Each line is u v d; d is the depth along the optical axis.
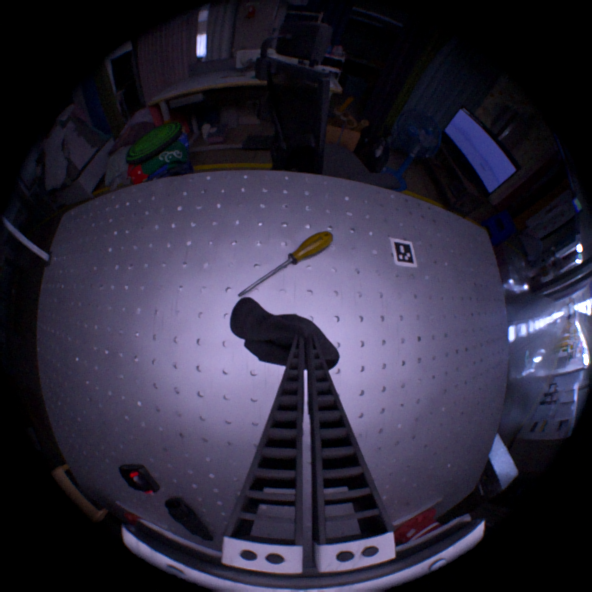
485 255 0.538
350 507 0.276
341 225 0.442
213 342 0.342
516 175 1.086
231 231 0.400
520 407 1.242
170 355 0.321
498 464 0.415
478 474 0.302
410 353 0.391
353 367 0.367
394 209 0.487
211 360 0.333
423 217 0.507
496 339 0.453
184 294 0.354
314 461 0.051
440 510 0.252
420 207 0.514
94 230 0.344
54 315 0.252
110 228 0.355
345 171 0.865
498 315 0.481
